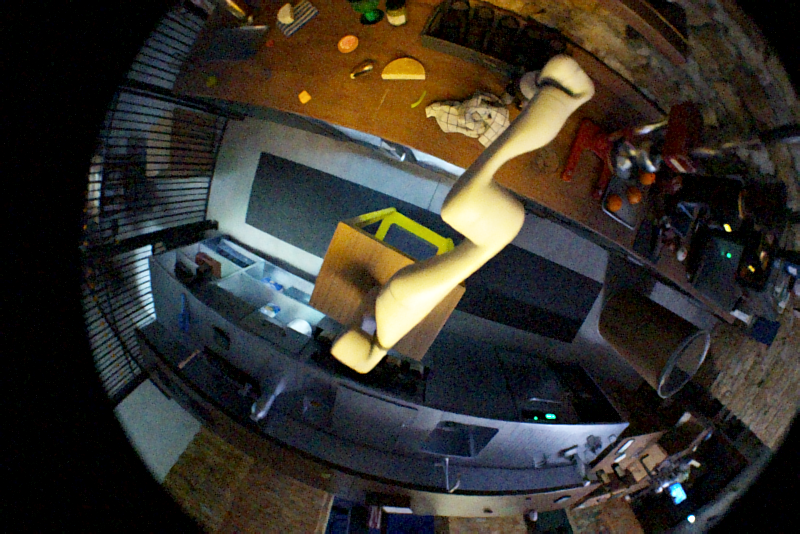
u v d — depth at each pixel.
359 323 0.538
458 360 1.453
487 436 1.129
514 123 0.334
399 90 0.668
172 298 0.771
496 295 1.821
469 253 0.374
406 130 0.702
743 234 0.587
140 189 1.250
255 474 1.319
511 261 1.767
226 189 1.464
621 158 0.552
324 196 1.567
